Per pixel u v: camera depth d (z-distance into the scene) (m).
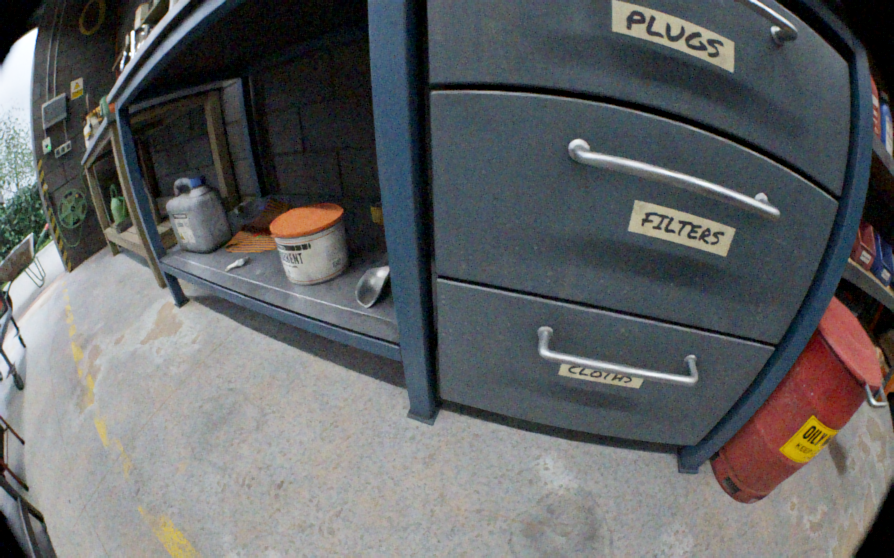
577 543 0.374
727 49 0.129
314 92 0.952
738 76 0.139
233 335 0.820
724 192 0.178
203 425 0.553
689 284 0.276
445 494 0.478
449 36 0.233
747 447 0.330
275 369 0.719
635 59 0.184
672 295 0.292
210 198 0.752
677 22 0.142
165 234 1.017
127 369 0.651
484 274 0.374
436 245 0.376
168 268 0.793
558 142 0.260
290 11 0.463
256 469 0.490
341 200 1.105
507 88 0.592
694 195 0.227
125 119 0.518
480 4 0.204
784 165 0.221
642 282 0.301
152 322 0.857
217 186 1.441
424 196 0.369
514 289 0.383
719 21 0.116
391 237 0.384
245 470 0.483
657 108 0.202
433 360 0.540
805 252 0.176
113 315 0.883
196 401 0.606
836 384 0.150
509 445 0.556
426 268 0.424
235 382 0.673
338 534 0.405
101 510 0.256
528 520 0.425
